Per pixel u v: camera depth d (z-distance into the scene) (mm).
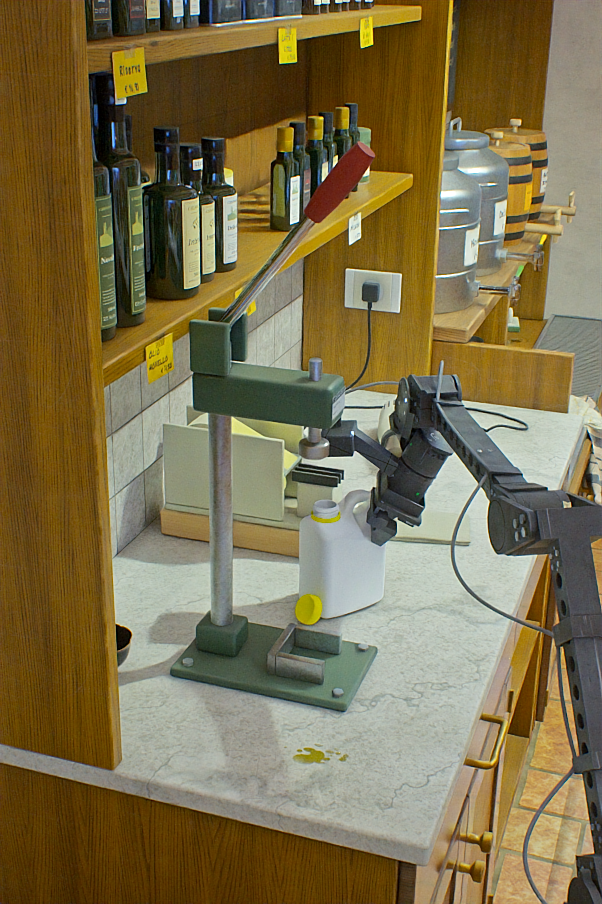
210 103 2006
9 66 1118
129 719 1495
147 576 1840
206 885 1429
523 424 2468
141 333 1375
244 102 2147
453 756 1436
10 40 1109
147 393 1928
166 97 1845
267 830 1367
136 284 1381
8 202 1171
